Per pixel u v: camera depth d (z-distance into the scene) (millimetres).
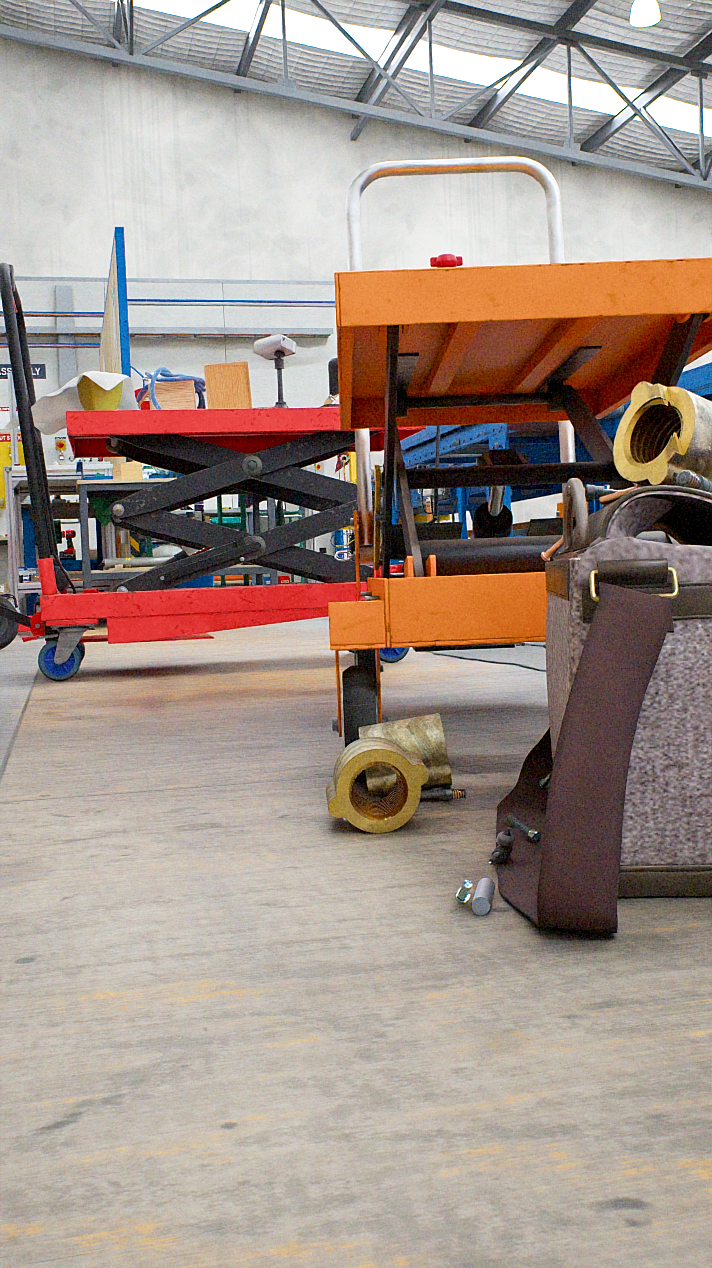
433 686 2403
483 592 1257
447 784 1211
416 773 1059
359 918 799
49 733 1886
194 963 719
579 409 1888
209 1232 421
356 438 2240
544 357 1677
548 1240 407
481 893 802
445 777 1187
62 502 8122
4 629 4478
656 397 872
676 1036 578
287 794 1268
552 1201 432
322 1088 536
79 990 679
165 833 1096
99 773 1462
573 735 748
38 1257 410
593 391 2131
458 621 1258
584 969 680
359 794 1251
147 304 8920
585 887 723
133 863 983
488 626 1258
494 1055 564
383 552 1857
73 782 1403
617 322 1555
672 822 806
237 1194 446
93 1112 521
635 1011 613
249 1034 603
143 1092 539
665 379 1449
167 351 12133
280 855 990
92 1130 504
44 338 11864
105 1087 546
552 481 1672
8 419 11808
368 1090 532
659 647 774
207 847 1031
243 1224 425
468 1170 457
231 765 1483
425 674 2695
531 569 1405
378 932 766
